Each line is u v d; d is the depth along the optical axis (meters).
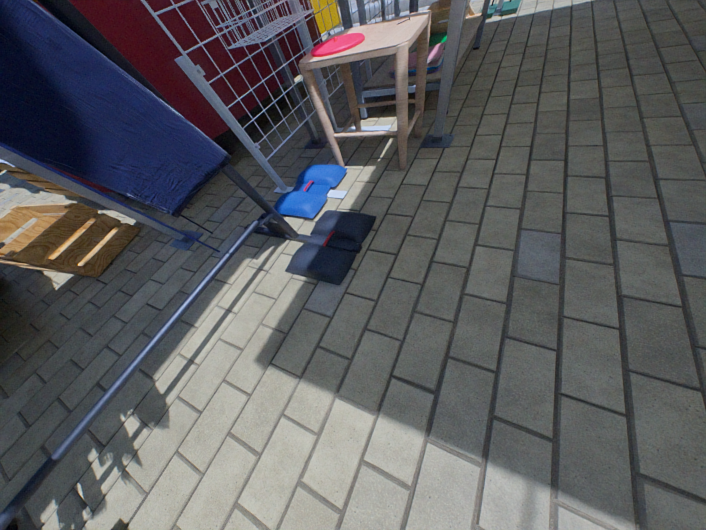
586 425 0.401
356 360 0.551
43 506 0.529
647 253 0.535
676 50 0.950
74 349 0.786
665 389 0.403
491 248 0.635
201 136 0.349
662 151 0.684
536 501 0.365
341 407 0.502
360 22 1.155
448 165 0.874
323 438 0.478
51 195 1.745
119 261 1.025
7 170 1.489
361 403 0.500
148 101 0.288
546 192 0.704
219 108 0.659
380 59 1.751
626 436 0.382
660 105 0.794
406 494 0.404
